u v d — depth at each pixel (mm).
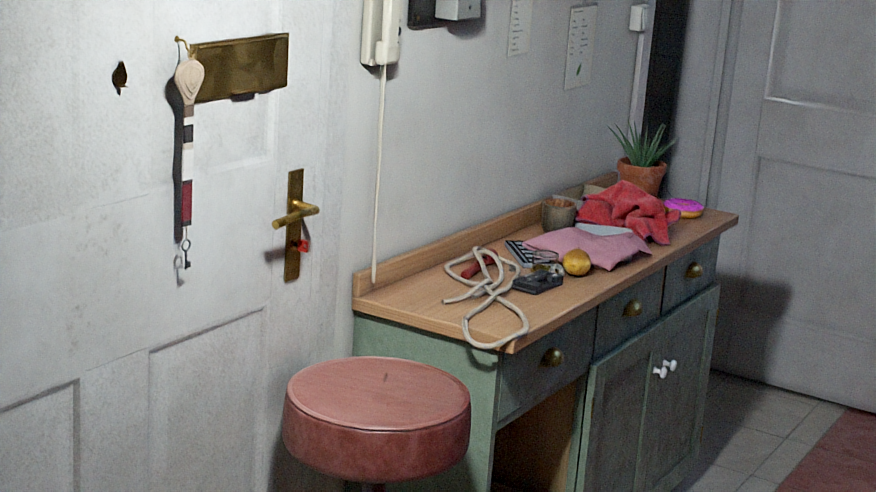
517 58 3171
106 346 2108
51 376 2018
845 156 4358
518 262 3059
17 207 1906
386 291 2797
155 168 2136
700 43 4601
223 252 2312
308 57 2407
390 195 2808
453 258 3054
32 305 1956
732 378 4703
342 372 2509
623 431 3271
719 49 4558
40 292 1965
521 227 3326
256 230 2379
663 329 3350
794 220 4497
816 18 4328
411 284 2853
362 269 2773
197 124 2193
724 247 4648
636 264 3110
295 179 2439
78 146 1975
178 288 2229
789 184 4483
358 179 2692
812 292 4511
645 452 3421
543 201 3285
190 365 2303
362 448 2297
